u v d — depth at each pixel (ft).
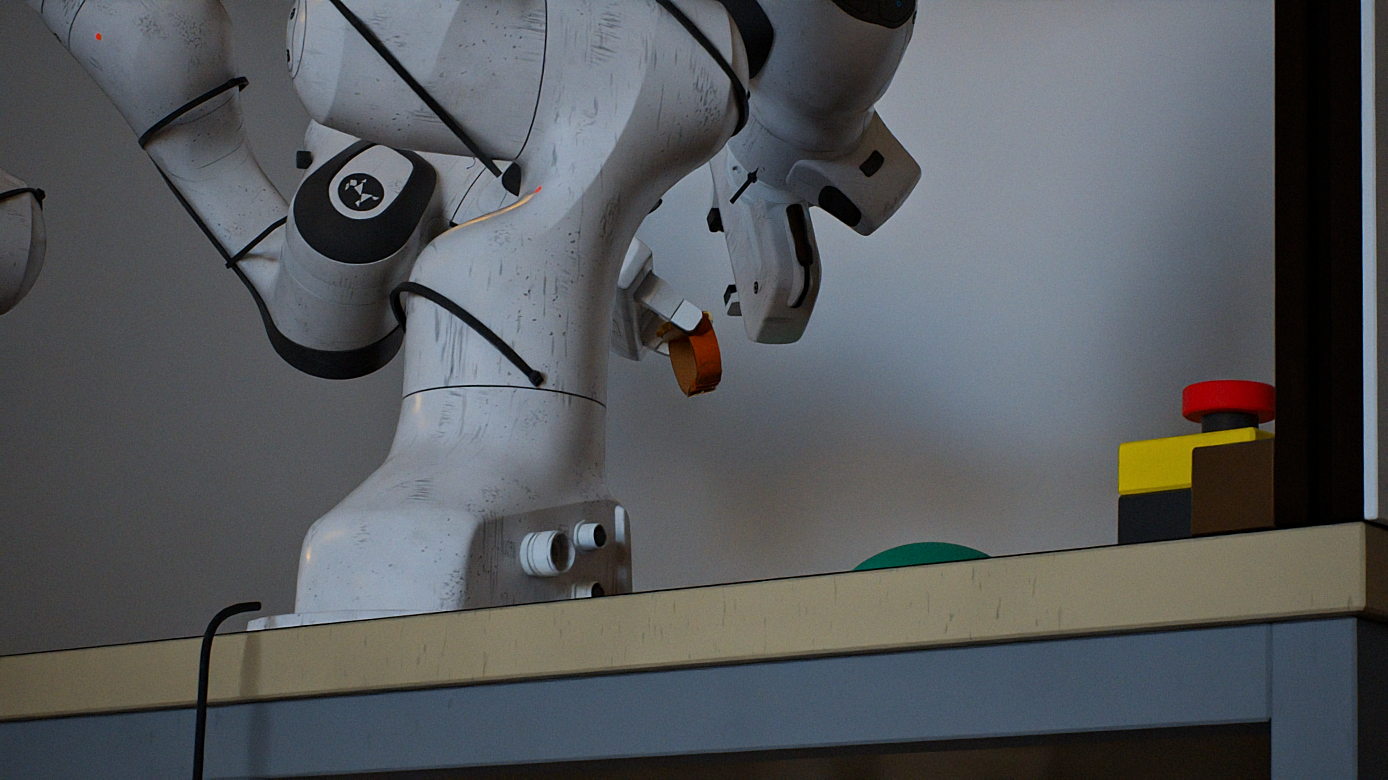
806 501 10.691
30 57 10.626
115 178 10.815
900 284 10.587
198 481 10.921
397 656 5.501
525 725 5.330
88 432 10.626
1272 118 9.770
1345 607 4.350
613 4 6.260
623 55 6.231
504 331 6.076
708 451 11.004
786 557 10.706
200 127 8.511
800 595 4.957
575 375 6.115
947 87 10.596
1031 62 10.391
